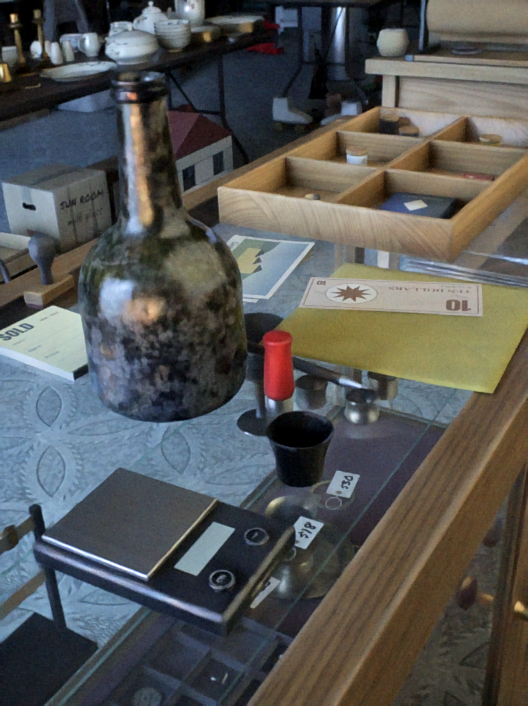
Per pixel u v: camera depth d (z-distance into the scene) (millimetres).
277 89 6182
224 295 548
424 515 481
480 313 700
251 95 6038
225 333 559
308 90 6101
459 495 495
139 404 560
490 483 547
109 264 535
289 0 4688
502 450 556
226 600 412
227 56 7557
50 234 3439
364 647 399
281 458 502
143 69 2984
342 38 6161
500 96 2190
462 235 816
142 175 523
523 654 910
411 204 887
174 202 538
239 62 7257
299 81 6407
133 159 520
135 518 464
